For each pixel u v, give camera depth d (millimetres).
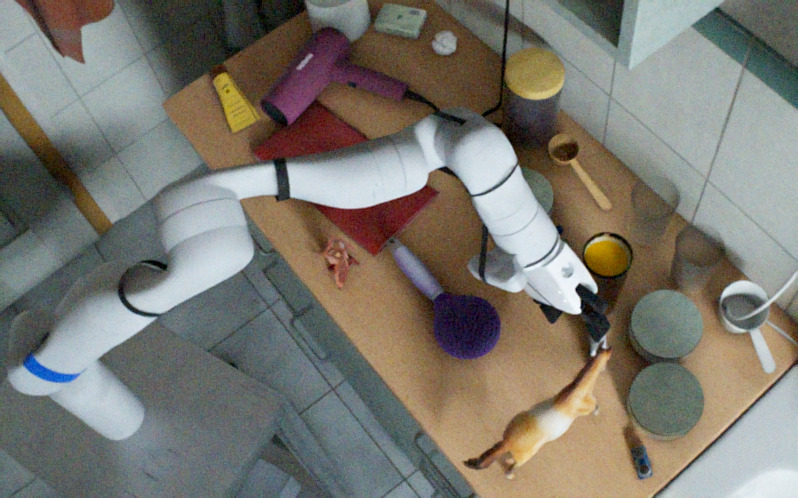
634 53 830
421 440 1564
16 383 1127
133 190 2465
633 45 817
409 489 2050
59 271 2457
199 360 1447
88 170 2293
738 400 1182
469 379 1246
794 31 898
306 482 1934
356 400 2173
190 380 1431
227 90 1517
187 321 2332
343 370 2000
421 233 1370
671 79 1141
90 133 2207
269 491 1831
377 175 931
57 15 1746
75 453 1390
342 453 2111
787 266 1166
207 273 880
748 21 952
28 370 1096
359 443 2118
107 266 997
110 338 1014
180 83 2295
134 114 2264
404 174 943
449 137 964
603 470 1160
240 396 1408
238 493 1835
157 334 1479
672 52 1102
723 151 1138
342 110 1505
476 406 1226
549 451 1182
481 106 1475
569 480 1160
